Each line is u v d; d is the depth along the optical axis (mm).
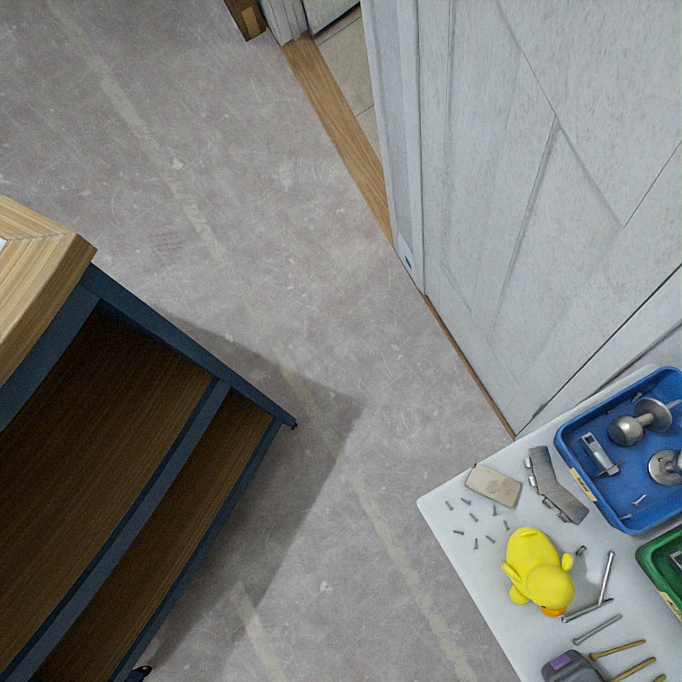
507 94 640
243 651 1239
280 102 1523
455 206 915
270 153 1499
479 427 1342
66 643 1094
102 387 883
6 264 543
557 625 516
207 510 1141
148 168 1488
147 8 1559
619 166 514
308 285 1429
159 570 1117
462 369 1376
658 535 532
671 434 550
